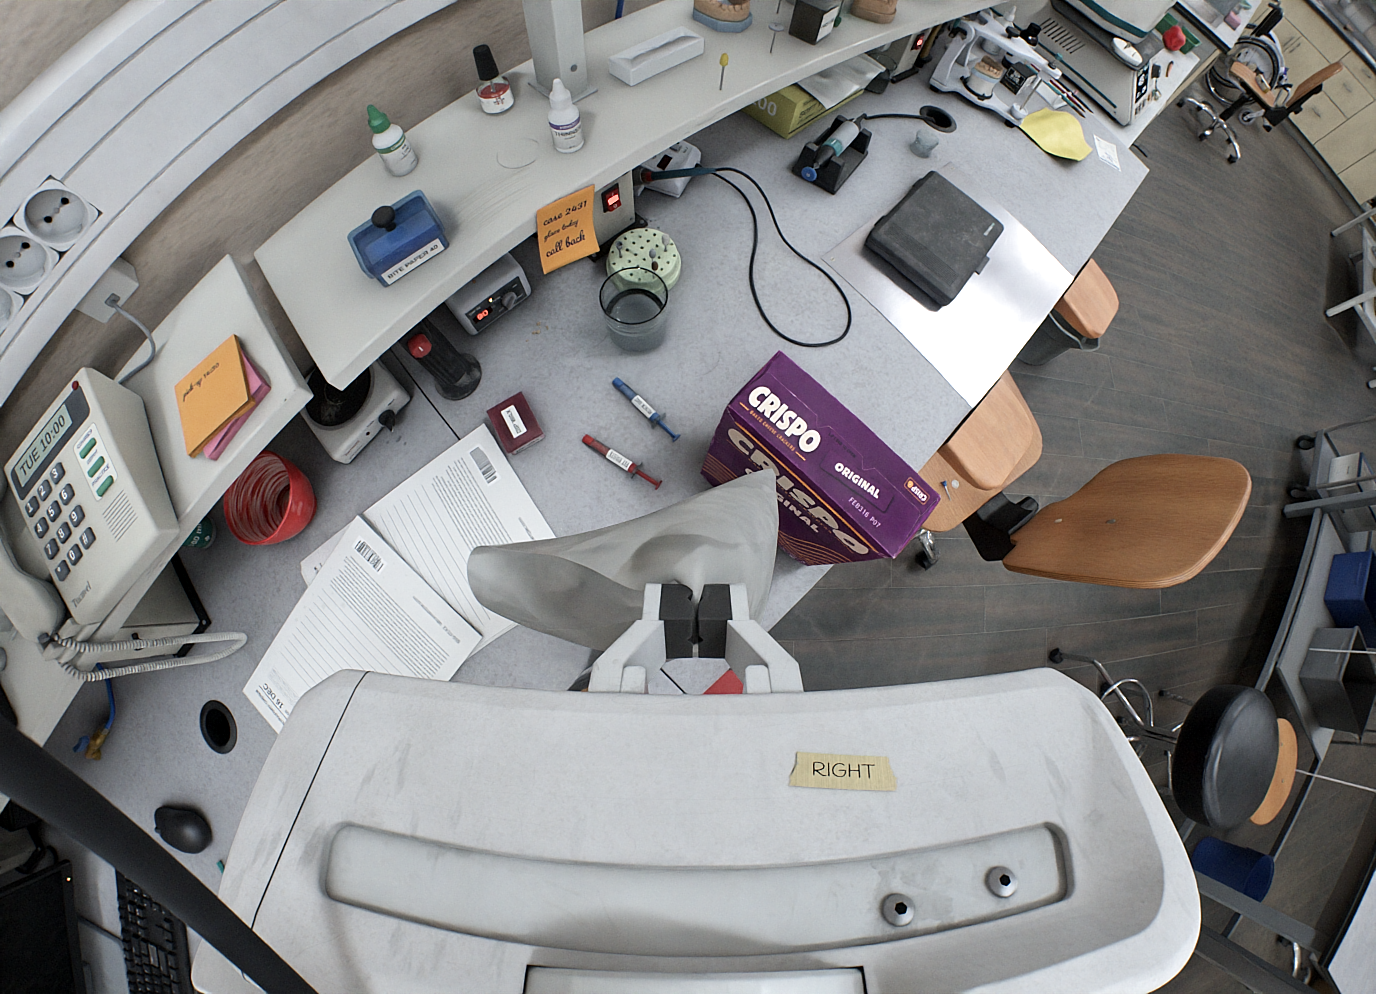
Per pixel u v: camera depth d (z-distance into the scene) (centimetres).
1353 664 104.0
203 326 31.0
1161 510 55.2
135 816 40.2
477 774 8.3
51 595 22.1
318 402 48.6
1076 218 65.9
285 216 36.2
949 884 6.5
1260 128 223.4
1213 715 69.9
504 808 7.8
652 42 38.7
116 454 24.0
